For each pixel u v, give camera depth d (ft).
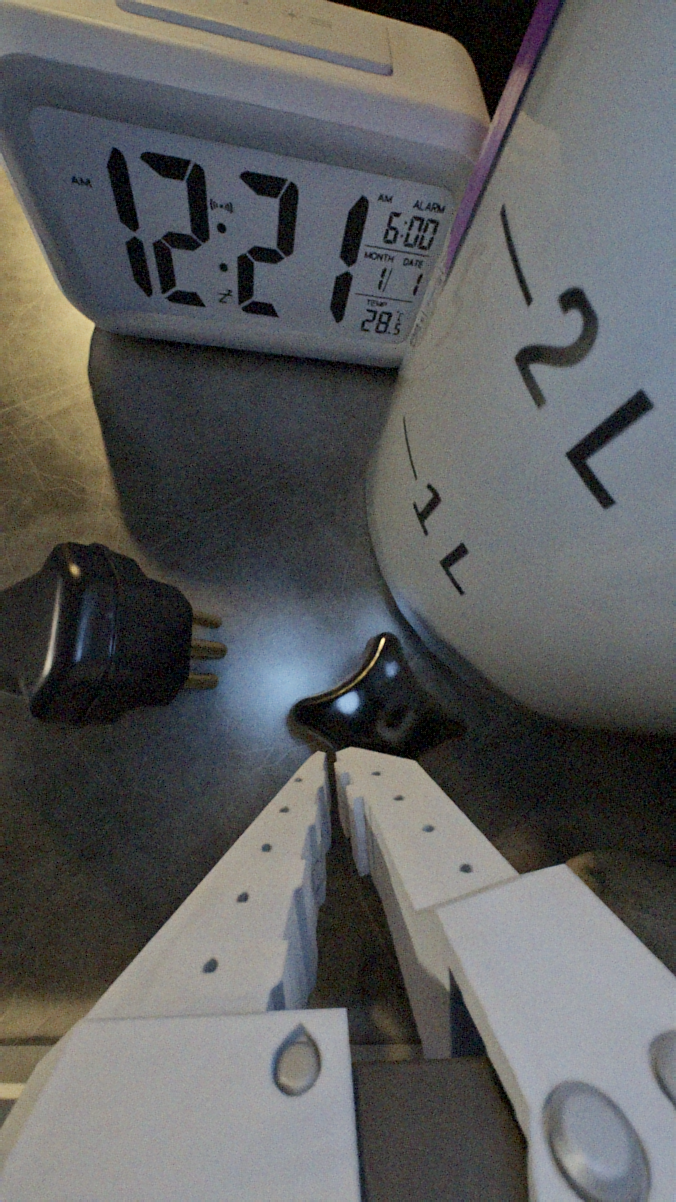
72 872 0.389
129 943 0.384
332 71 0.334
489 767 0.481
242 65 0.319
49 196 0.381
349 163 0.367
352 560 0.510
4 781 0.396
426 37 0.380
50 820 0.395
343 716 0.364
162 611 0.364
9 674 0.306
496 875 0.201
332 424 0.550
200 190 0.383
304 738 0.453
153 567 0.466
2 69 0.307
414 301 0.488
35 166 0.361
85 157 0.359
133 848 0.402
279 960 0.174
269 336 0.520
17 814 0.392
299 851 0.233
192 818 0.416
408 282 0.468
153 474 0.491
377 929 0.422
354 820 0.278
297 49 0.332
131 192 0.383
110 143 0.351
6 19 0.293
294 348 0.534
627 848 0.487
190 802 0.419
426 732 0.373
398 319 0.509
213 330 0.509
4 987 0.362
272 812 0.269
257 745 0.443
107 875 0.393
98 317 0.487
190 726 0.435
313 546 0.506
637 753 0.518
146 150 0.356
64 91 0.319
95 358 0.512
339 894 0.424
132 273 0.448
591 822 0.487
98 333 0.521
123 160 0.362
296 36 0.332
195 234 0.416
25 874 0.382
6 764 0.399
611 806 0.496
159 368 0.524
